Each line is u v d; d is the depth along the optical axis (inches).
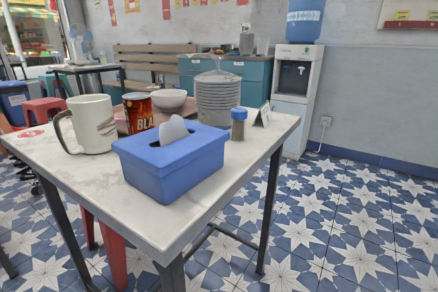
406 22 55.35
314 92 71.97
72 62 94.59
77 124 16.45
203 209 11.83
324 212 52.52
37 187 57.82
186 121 16.71
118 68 98.89
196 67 80.01
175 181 11.96
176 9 95.45
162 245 9.68
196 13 90.70
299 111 68.77
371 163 73.09
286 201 56.38
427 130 61.86
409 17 55.61
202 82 20.28
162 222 10.95
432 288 34.99
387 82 63.37
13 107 104.29
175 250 10.10
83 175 14.85
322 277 37.66
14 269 36.87
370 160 72.96
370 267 39.21
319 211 52.86
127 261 40.62
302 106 67.70
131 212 11.59
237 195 58.74
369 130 70.27
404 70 60.25
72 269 38.99
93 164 16.23
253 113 28.11
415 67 58.70
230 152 18.05
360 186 62.08
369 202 55.69
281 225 48.86
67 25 129.82
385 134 68.13
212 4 85.42
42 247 43.20
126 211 11.66
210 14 87.38
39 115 78.81
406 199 56.61
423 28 54.80
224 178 14.57
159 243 9.78
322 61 71.04
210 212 12.20
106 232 31.75
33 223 49.07
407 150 66.27
